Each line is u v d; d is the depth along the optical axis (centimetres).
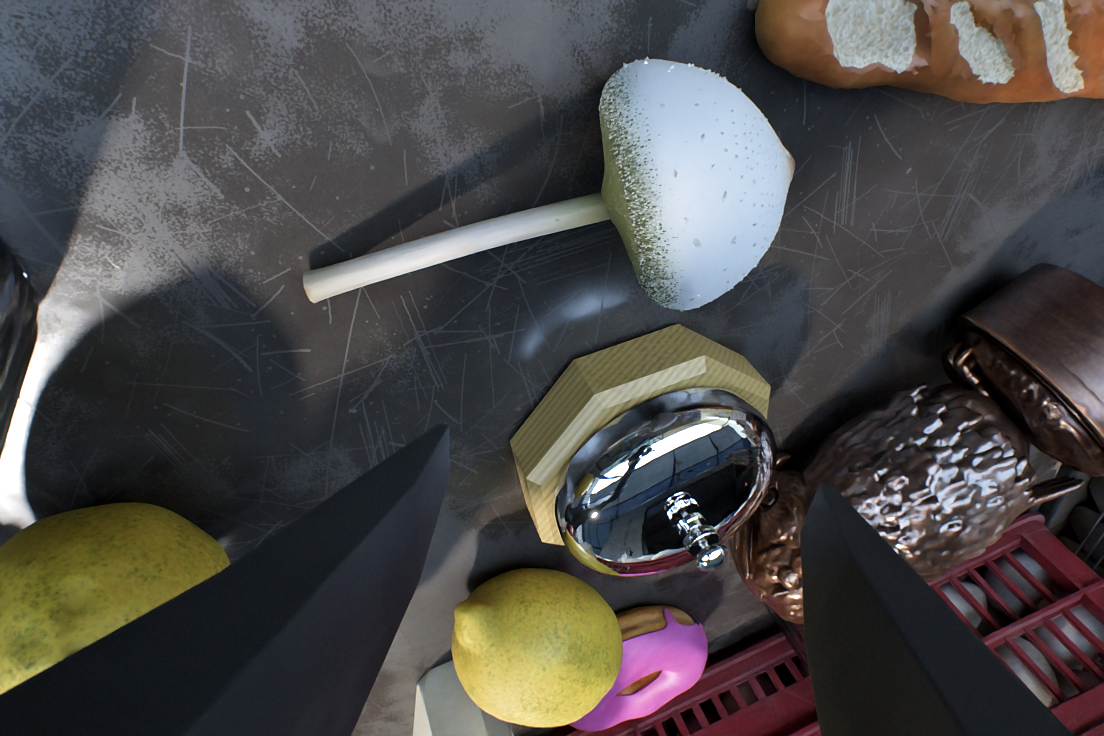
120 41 16.1
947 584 53.8
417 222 21.7
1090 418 28.2
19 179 17.2
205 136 18.0
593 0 19.3
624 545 27.3
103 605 18.2
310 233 20.7
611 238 24.7
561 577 33.7
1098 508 57.9
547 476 27.3
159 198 18.6
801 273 29.3
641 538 27.3
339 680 7.5
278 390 23.8
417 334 24.3
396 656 37.0
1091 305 28.7
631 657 39.8
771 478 29.1
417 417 26.8
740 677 50.8
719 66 21.9
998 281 34.9
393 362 24.7
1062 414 29.0
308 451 25.9
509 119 20.6
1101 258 36.9
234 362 22.5
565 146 21.8
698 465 25.8
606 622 33.2
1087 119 29.6
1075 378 28.3
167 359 21.6
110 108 16.9
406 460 8.8
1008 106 27.5
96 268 19.1
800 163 25.6
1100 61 24.0
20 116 16.4
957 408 31.8
